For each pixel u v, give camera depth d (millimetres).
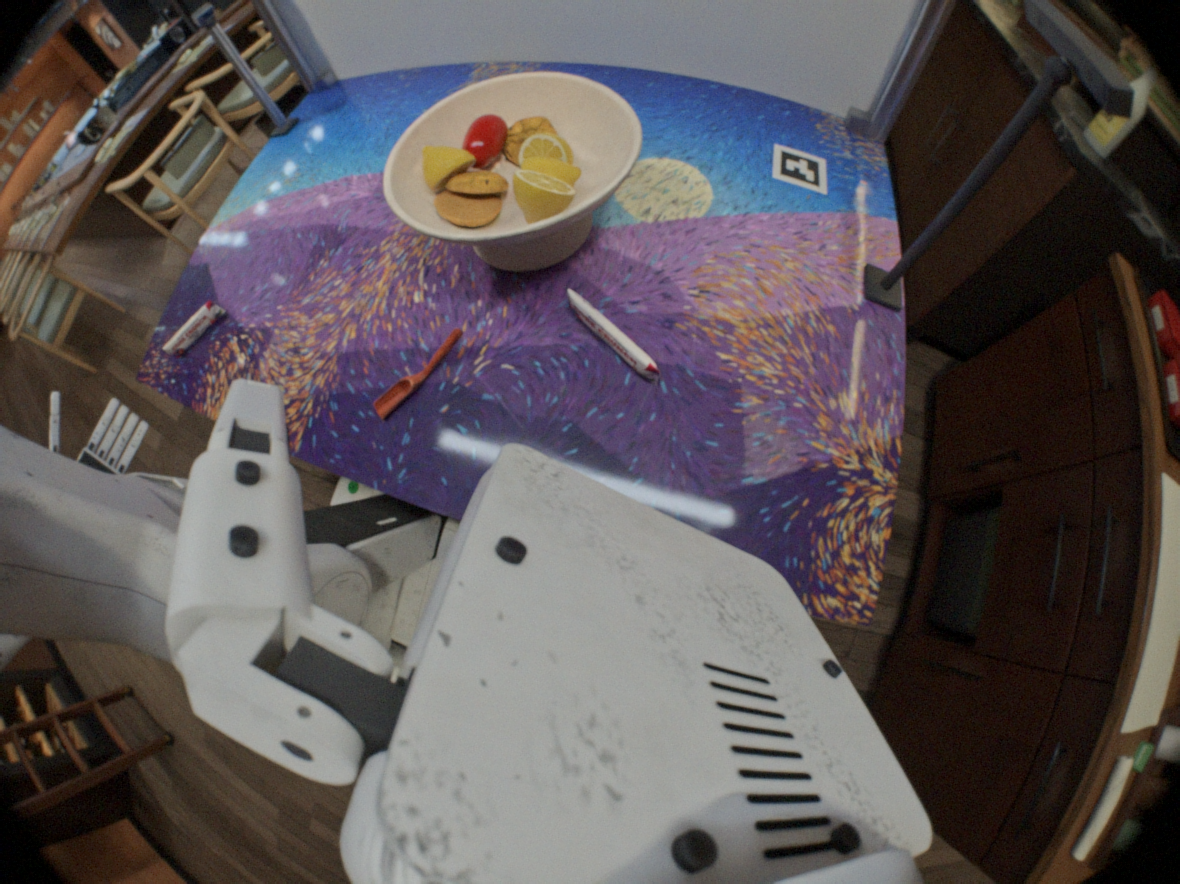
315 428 524
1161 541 243
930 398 1158
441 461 499
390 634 871
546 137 435
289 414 534
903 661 852
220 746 1048
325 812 983
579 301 486
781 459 467
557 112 480
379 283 569
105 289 1754
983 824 341
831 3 386
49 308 1213
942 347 1193
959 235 832
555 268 547
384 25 600
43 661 965
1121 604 287
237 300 600
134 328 1580
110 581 165
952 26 677
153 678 1123
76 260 2024
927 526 993
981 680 559
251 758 1037
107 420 376
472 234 389
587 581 60
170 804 959
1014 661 493
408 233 587
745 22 486
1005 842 267
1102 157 324
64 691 952
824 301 508
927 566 955
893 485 447
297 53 630
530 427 500
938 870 711
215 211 1698
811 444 468
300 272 594
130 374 1501
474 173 469
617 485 476
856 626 1028
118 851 597
